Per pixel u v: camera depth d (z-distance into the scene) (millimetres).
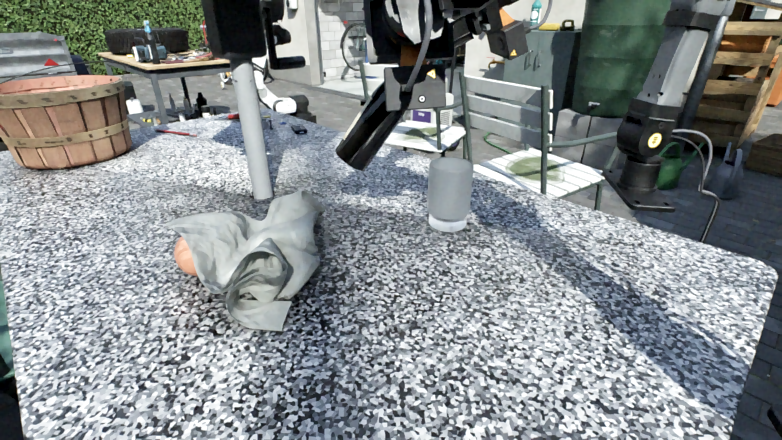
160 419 356
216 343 437
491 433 342
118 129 988
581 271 552
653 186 763
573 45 3045
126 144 1032
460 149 3442
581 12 3273
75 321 470
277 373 400
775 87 4722
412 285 527
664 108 683
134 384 390
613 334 444
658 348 426
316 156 1002
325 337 444
